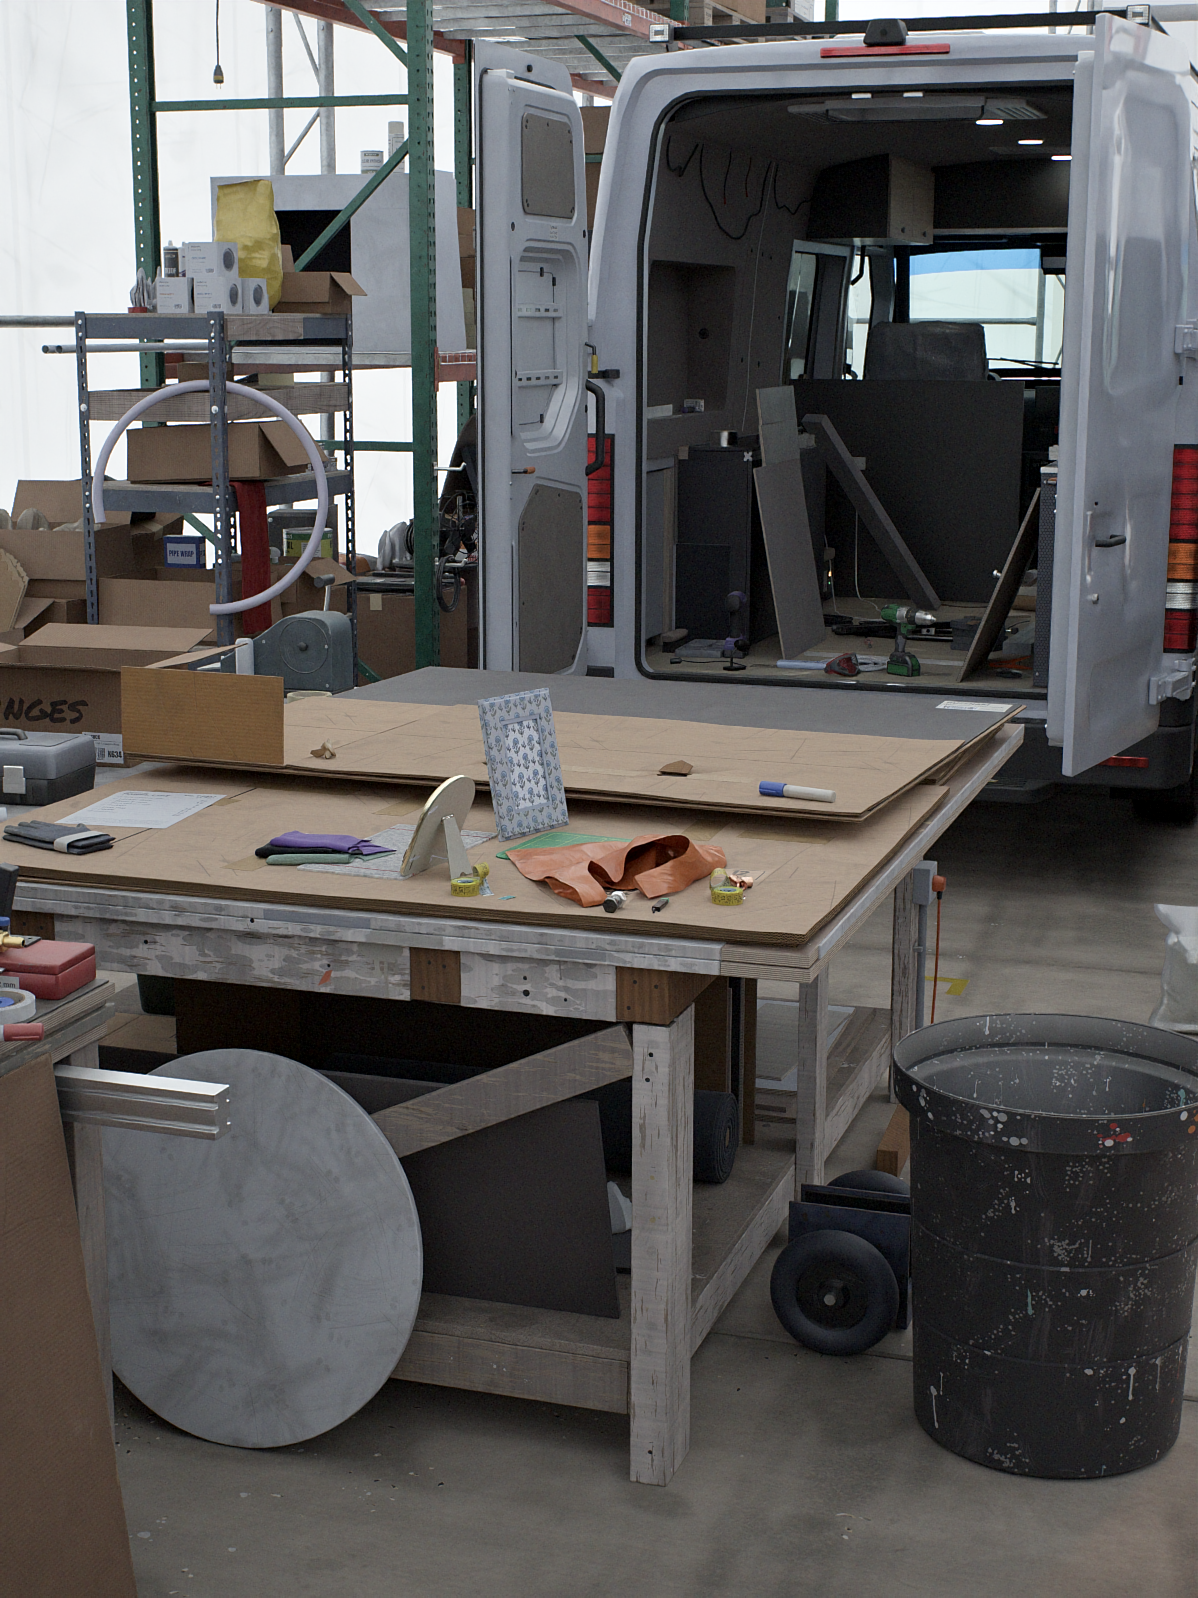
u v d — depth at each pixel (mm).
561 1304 3784
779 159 8958
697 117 7446
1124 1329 3589
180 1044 4845
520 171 6640
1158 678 6908
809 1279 4077
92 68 9394
